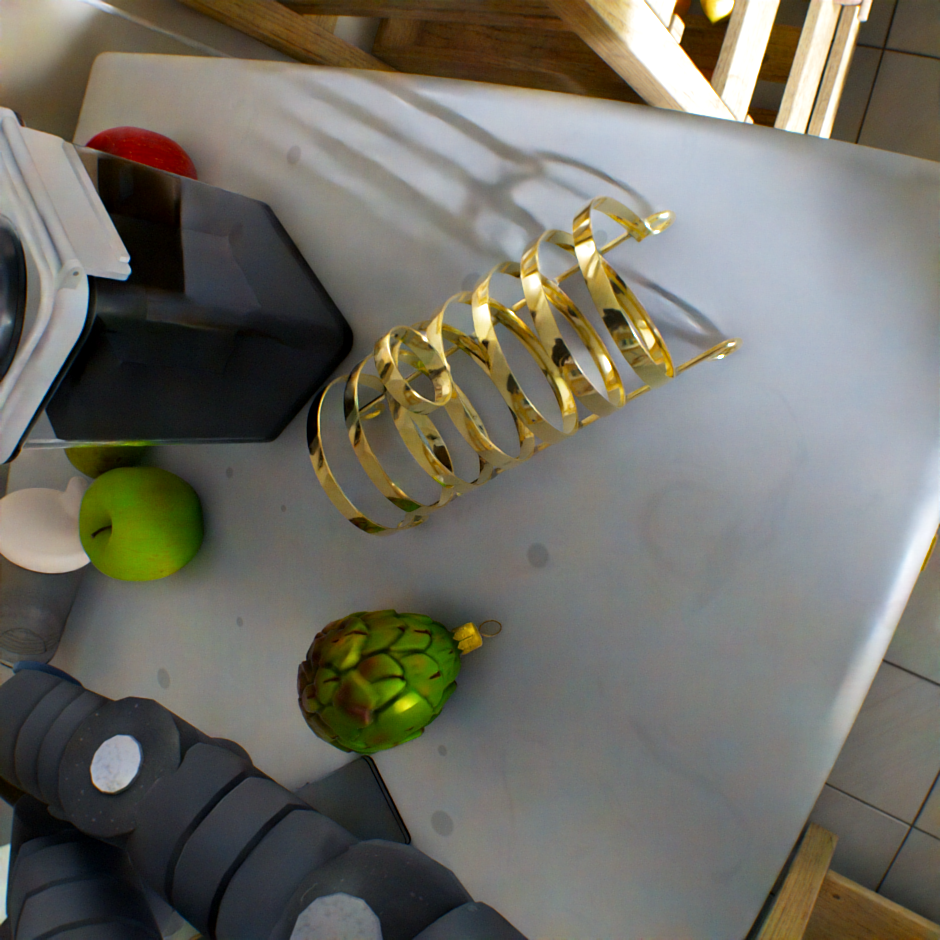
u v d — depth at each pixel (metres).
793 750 0.322
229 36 0.780
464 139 0.400
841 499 0.311
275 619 0.479
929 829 1.036
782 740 0.325
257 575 0.486
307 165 0.457
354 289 0.440
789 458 0.322
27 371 0.296
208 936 0.111
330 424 0.451
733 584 0.335
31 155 0.309
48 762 0.129
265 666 0.485
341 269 0.445
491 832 0.402
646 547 0.356
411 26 0.917
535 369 0.383
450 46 0.916
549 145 0.375
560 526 0.378
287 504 0.470
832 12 0.871
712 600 0.340
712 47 0.753
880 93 1.048
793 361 0.320
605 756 0.368
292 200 0.464
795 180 0.316
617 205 0.322
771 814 0.327
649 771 0.356
